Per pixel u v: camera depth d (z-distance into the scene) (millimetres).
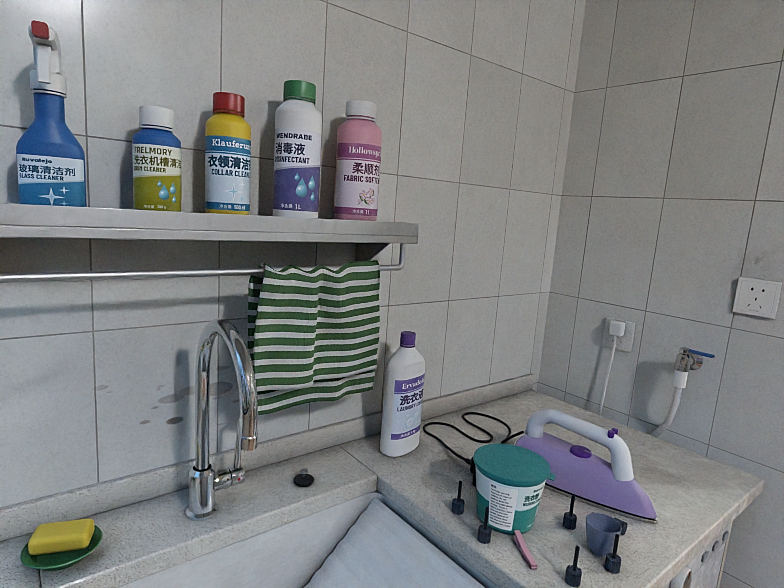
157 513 833
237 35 841
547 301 1562
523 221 1415
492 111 1258
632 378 1366
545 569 764
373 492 1001
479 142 1248
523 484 806
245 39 850
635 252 1342
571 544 827
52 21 686
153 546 755
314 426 1084
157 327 843
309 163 840
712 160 1187
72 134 653
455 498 902
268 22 869
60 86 631
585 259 1457
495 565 768
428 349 1265
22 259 711
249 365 659
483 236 1320
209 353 788
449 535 845
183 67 798
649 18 1283
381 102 1045
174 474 889
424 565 852
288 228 797
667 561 802
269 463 1009
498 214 1342
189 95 811
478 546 806
